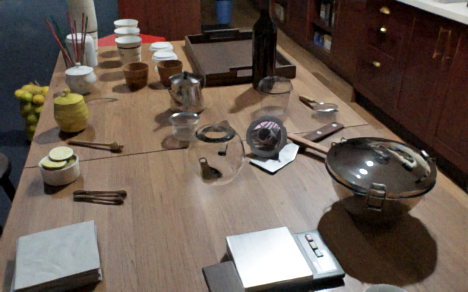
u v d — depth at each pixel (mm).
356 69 3383
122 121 1191
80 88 1333
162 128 1153
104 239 780
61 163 916
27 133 2928
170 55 1628
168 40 3382
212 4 6768
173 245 765
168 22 3316
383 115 3205
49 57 4569
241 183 928
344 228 801
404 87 2833
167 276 703
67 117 1099
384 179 737
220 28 5529
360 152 803
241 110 1246
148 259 736
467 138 2359
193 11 3321
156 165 994
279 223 814
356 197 754
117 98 1328
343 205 814
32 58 4541
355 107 3441
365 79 3286
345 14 3725
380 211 751
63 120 1102
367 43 3199
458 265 722
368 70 3230
